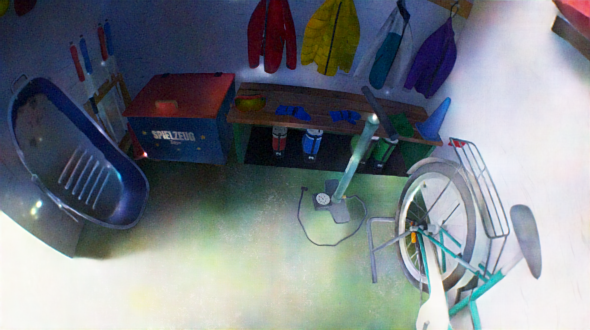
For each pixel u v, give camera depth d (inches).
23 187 15.24
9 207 11.64
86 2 19.92
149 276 29.04
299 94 42.54
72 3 16.54
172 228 35.21
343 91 46.21
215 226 36.91
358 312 30.39
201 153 40.97
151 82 37.81
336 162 49.00
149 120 33.65
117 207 34.85
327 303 31.08
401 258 33.96
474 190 20.53
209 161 42.94
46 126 19.65
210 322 26.75
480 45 27.09
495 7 20.76
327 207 41.53
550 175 15.63
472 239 19.27
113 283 26.28
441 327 18.43
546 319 10.18
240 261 33.80
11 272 15.07
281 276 33.17
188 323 25.87
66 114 23.83
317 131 44.54
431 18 30.78
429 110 45.47
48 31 14.12
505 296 18.91
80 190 26.85
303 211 41.05
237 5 31.13
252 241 36.26
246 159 46.55
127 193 37.21
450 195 37.01
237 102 35.79
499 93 24.67
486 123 28.21
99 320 21.10
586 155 9.77
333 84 44.88
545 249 14.60
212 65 40.76
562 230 12.52
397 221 37.39
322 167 47.65
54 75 19.36
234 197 41.02
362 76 40.01
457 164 24.46
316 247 36.98
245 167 45.63
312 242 37.24
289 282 32.70
